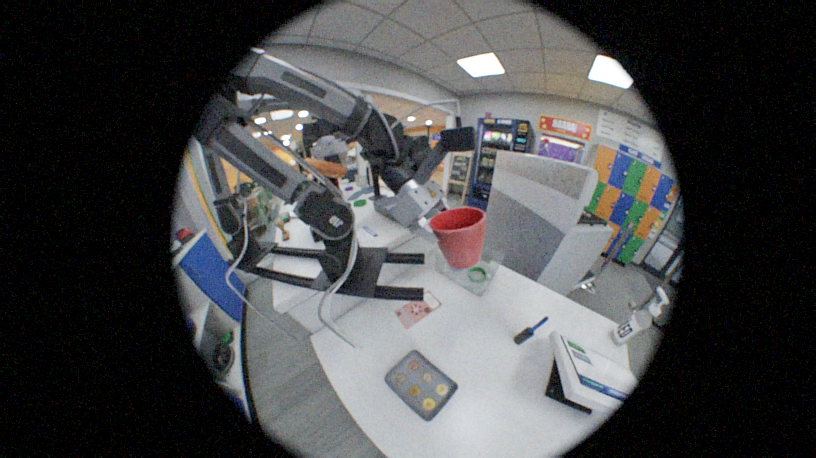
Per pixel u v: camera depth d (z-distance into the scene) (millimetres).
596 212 1487
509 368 228
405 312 366
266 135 108
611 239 1371
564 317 309
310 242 378
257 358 477
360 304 375
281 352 604
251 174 89
